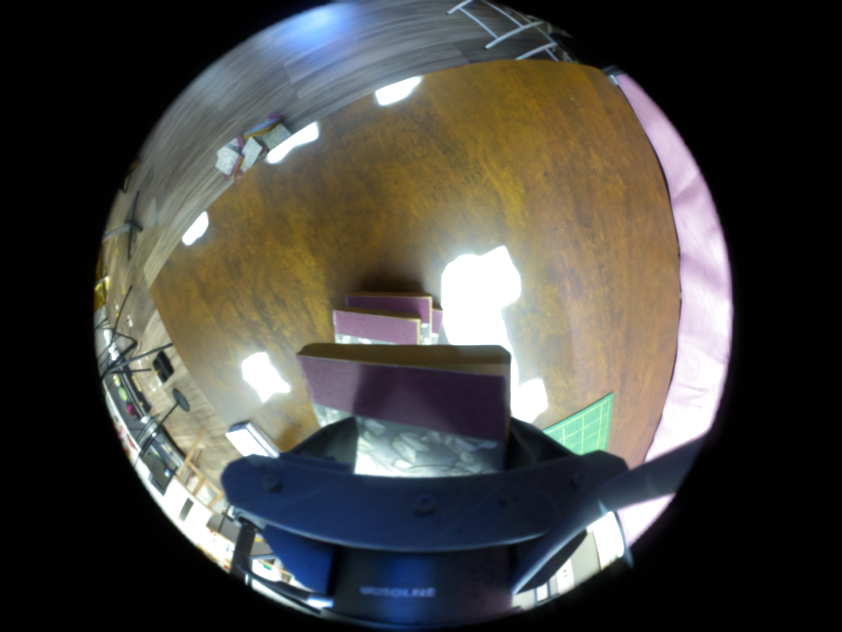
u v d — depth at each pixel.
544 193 0.299
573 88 0.224
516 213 0.311
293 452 0.093
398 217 0.319
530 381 0.401
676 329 0.362
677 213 0.261
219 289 0.357
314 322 0.372
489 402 0.086
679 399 0.367
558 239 0.320
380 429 0.118
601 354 0.383
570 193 0.295
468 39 0.651
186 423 1.595
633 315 0.355
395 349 0.119
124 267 1.056
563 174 0.286
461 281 0.346
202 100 0.677
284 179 0.299
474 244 0.329
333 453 0.089
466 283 0.347
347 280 0.349
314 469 0.055
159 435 1.594
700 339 0.269
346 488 0.050
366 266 0.342
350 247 0.334
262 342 0.388
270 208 0.314
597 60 0.271
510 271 0.339
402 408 0.108
